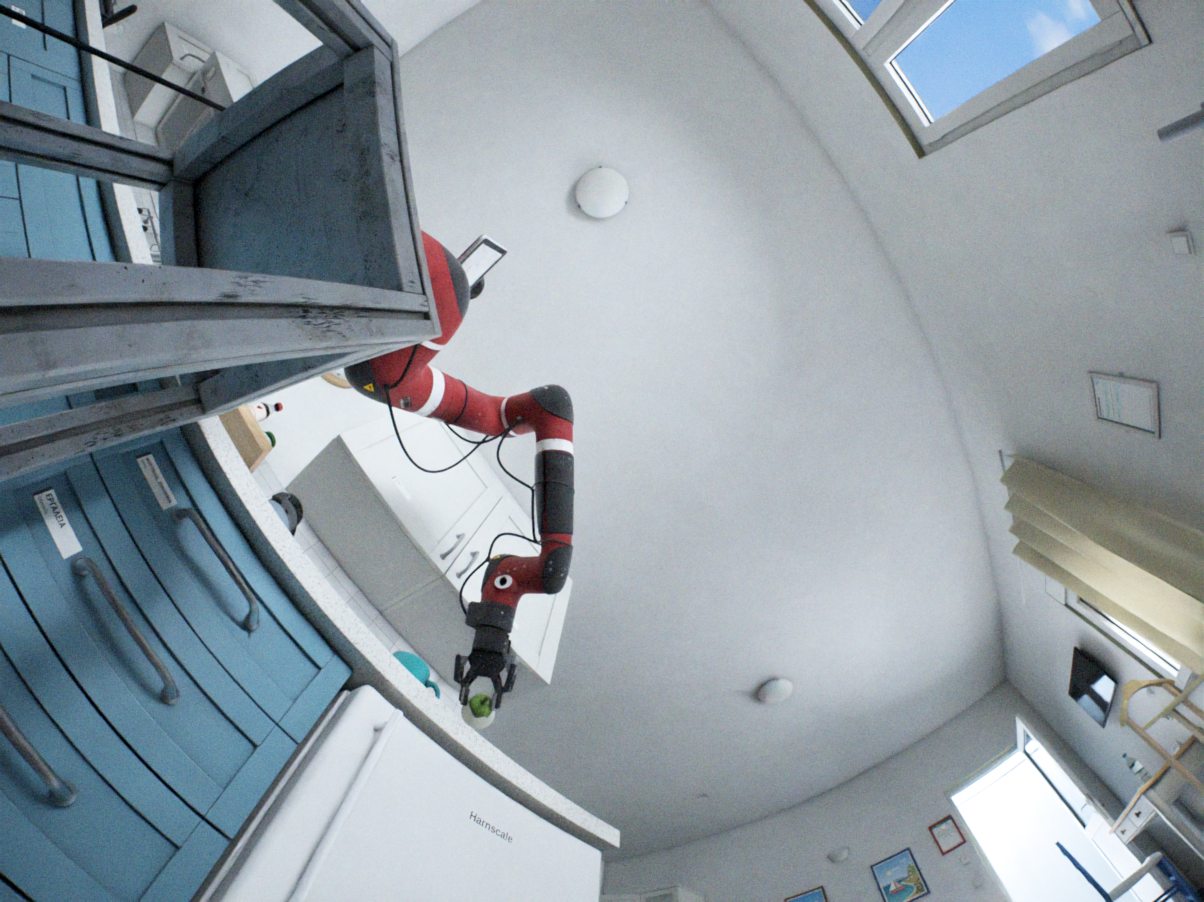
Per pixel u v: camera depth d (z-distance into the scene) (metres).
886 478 2.420
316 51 0.250
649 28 1.829
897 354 2.245
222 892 0.122
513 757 3.048
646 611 2.632
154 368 0.108
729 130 1.980
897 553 2.545
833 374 2.279
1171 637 0.735
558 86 1.925
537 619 1.354
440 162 2.022
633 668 2.752
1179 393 0.684
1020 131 0.855
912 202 1.635
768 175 2.036
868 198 1.934
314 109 0.298
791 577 2.575
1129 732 1.121
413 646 1.137
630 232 2.123
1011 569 2.312
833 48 1.349
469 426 0.921
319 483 1.017
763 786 3.162
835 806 3.011
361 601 1.070
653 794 3.168
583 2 1.781
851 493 2.442
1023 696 2.627
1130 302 0.777
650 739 2.949
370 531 1.046
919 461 2.394
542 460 0.905
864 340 2.232
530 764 3.067
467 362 2.283
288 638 0.390
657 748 2.979
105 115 0.266
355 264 0.338
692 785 3.130
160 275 0.097
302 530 1.011
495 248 0.801
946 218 1.487
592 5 1.788
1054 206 0.908
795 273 2.157
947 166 1.285
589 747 2.983
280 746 0.286
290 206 0.322
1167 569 0.766
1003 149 0.972
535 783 0.529
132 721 0.161
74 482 0.205
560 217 2.105
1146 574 0.889
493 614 0.790
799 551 2.531
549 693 2.827
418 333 0.321
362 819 0.285
